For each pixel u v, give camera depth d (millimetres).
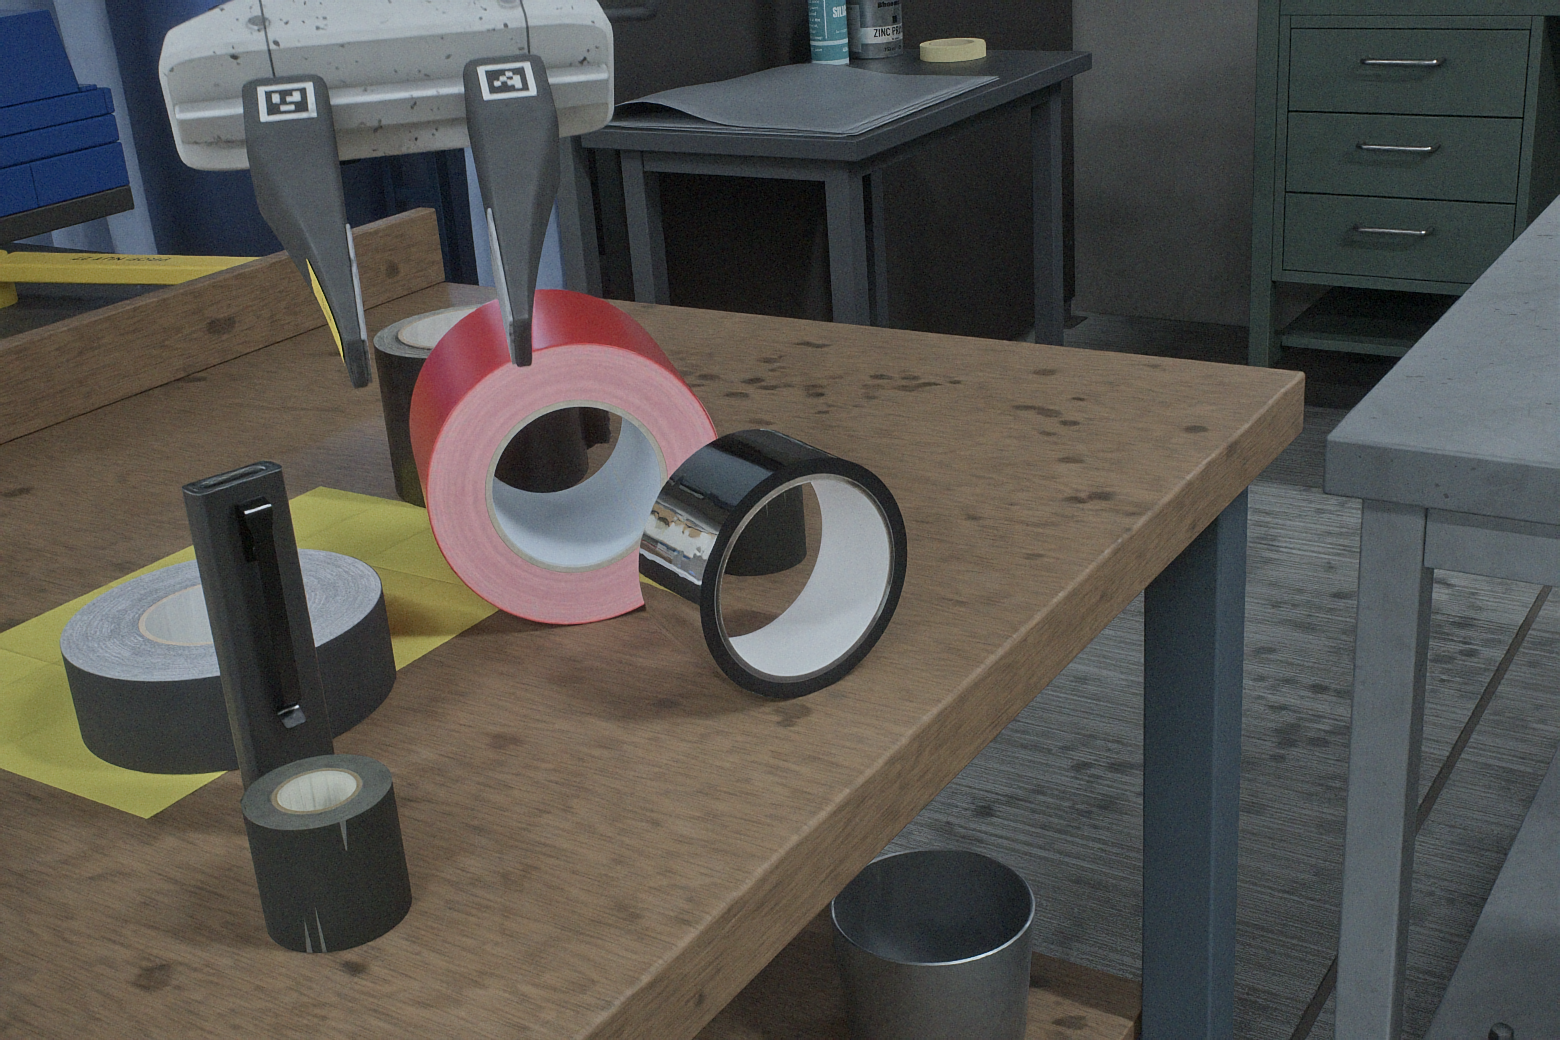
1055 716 2595
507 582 825
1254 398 1071
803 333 1263
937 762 748
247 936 624
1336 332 3563
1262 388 1087
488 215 447
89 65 3220
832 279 2627
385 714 771
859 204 2590
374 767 629
